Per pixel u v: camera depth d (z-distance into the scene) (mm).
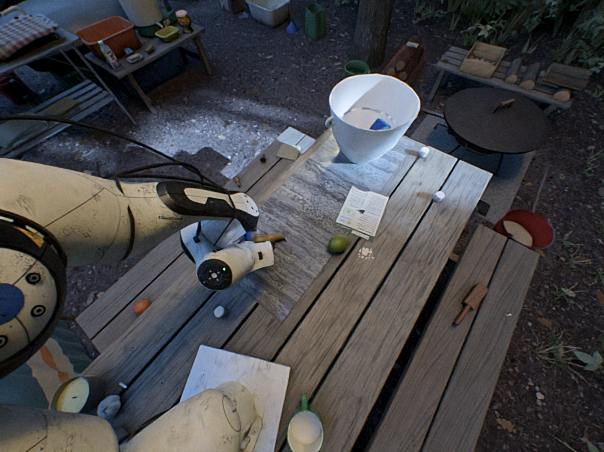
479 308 990
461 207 882
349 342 686
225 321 726
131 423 618
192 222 369
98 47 1931
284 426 603
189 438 288
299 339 694
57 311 165
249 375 642
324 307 734
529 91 1812
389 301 735
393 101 910
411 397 853
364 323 708
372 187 939
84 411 605
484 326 952
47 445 189
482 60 1976
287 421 607
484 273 1051
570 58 2317
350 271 784
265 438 579
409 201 903
